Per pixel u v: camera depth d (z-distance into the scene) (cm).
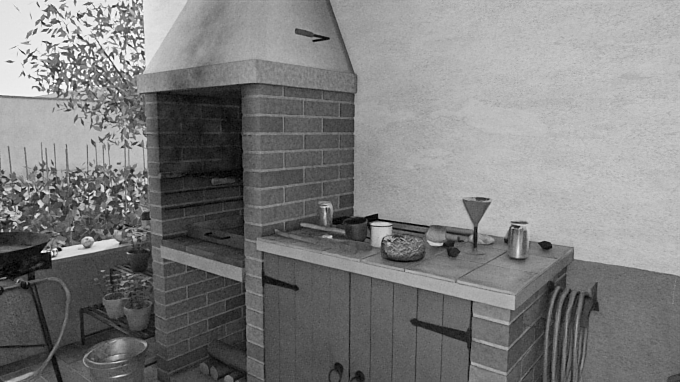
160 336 247.4
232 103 264.6
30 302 276.6
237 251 213.8
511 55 182.6
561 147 174.4
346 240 172.7
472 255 161.9
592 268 171.6
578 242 173.8
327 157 218.3
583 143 169.7
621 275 166.0
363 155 231.0
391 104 218.4
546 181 178.8
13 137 1170.8
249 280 197.5
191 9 226.8
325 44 219.1
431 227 170.4
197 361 260.2
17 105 1172.1
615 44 160.8
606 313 170.1
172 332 246.1
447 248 171.6
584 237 172.3
